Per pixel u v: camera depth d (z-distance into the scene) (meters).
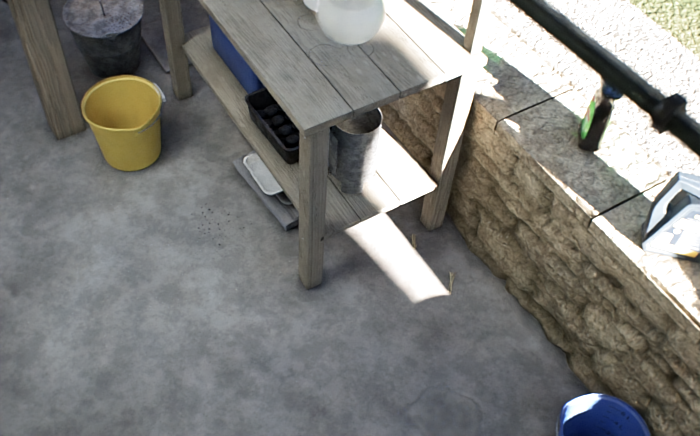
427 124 2.708
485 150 2.453
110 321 2.524
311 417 2.365
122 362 2.440
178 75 3.041
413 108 2.754
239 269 2.671
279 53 2.164
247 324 2.546
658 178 2.212
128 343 2.481
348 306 2.608
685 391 2.068
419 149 2.823
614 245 2.072
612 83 0.325
